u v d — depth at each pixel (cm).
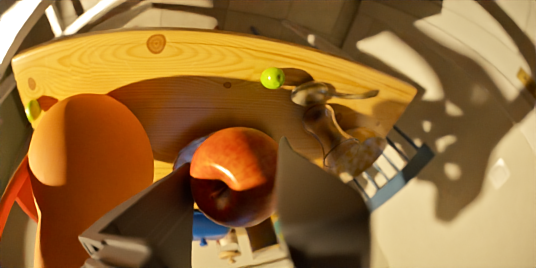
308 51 22.5
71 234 7.4
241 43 19.4
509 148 26.7
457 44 41.7
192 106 23.3
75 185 9.0
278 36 90.7
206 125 26.2
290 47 21.5
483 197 35.9
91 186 10.0
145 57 16.7
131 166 13.8
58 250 5.8
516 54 17.8
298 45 22.8
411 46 64.1
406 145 72.3
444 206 52.2
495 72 28.7
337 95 27.3
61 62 11.8
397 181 61.8
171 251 8.5
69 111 9.9
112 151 12.1
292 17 84.5
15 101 39.7
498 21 20.6
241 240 69.7
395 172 77.7
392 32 72.0
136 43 15.2
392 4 67.5
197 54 18.7
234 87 23.3
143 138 16.7
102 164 11.1
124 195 12.8
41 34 35.7
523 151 20.3
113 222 6.0
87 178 9.8
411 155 69.8
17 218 25.9
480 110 38.6
